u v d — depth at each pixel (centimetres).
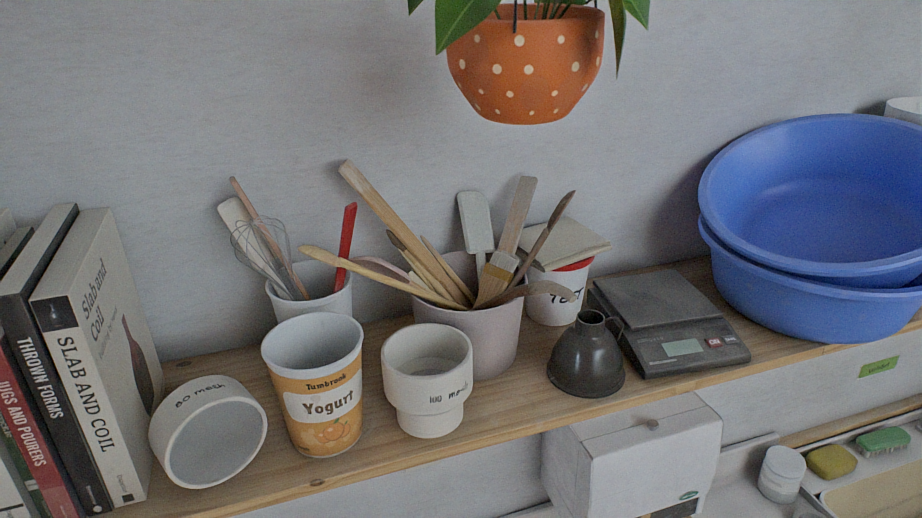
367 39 78.0
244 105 76.6
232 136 77.8
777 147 104.2
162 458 62.8
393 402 71.9
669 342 85.9
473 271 92.4
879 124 95.9
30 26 65.9
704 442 109.8
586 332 79.5
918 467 153.2
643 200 104.6
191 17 70.5
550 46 50.2
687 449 108.9
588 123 94.3
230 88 75.2
